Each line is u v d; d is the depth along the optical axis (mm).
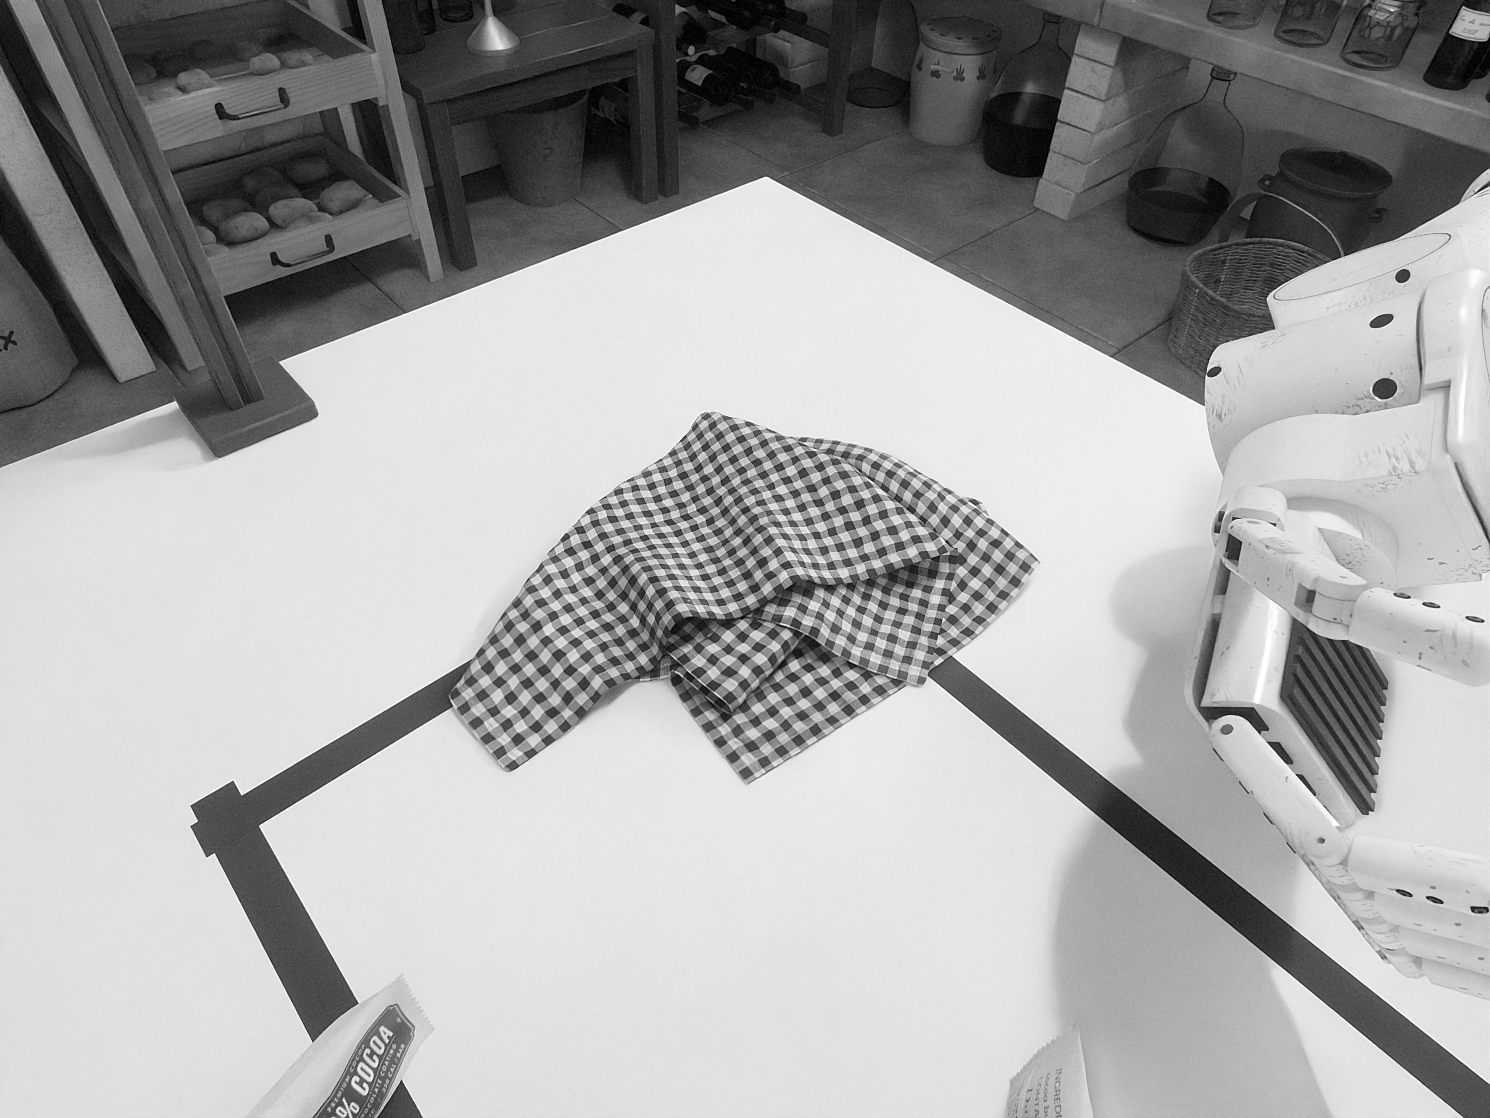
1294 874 369
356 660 430
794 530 461
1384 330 353
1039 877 366
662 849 370
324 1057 262
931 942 348
